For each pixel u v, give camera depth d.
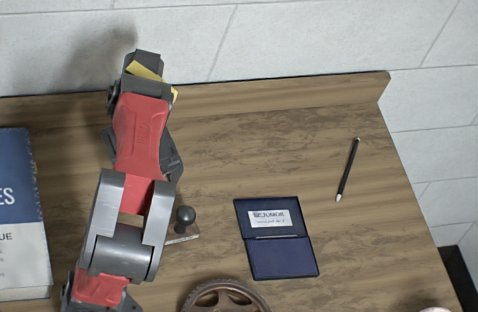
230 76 2.105
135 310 1.866
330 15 2.038
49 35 1.879
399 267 2.057
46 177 1.977
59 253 1.905
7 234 1.852
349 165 2.141
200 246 1.979
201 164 2.070
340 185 2.114
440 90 2.338
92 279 1.573
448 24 2.158
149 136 1.557
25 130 1.966
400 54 2.195
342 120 2.206
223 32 1.995
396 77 2.256
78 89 2.015
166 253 1.955
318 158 2.143
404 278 2.047
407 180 2.167
